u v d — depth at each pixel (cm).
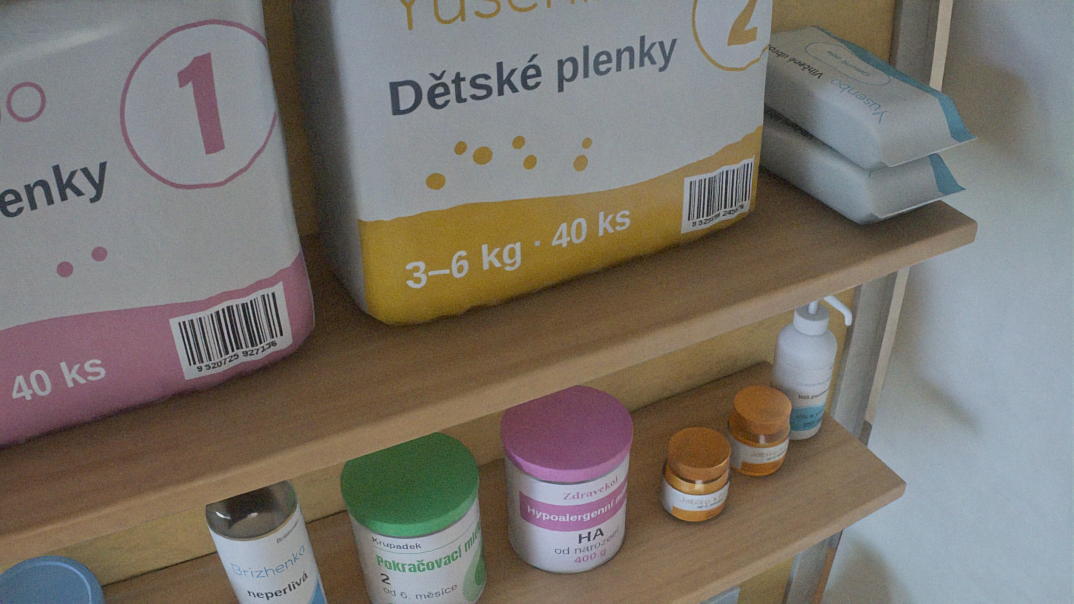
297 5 48.0
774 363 84.6
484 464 85.9
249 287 47.5
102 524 42.5
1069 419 78.9
